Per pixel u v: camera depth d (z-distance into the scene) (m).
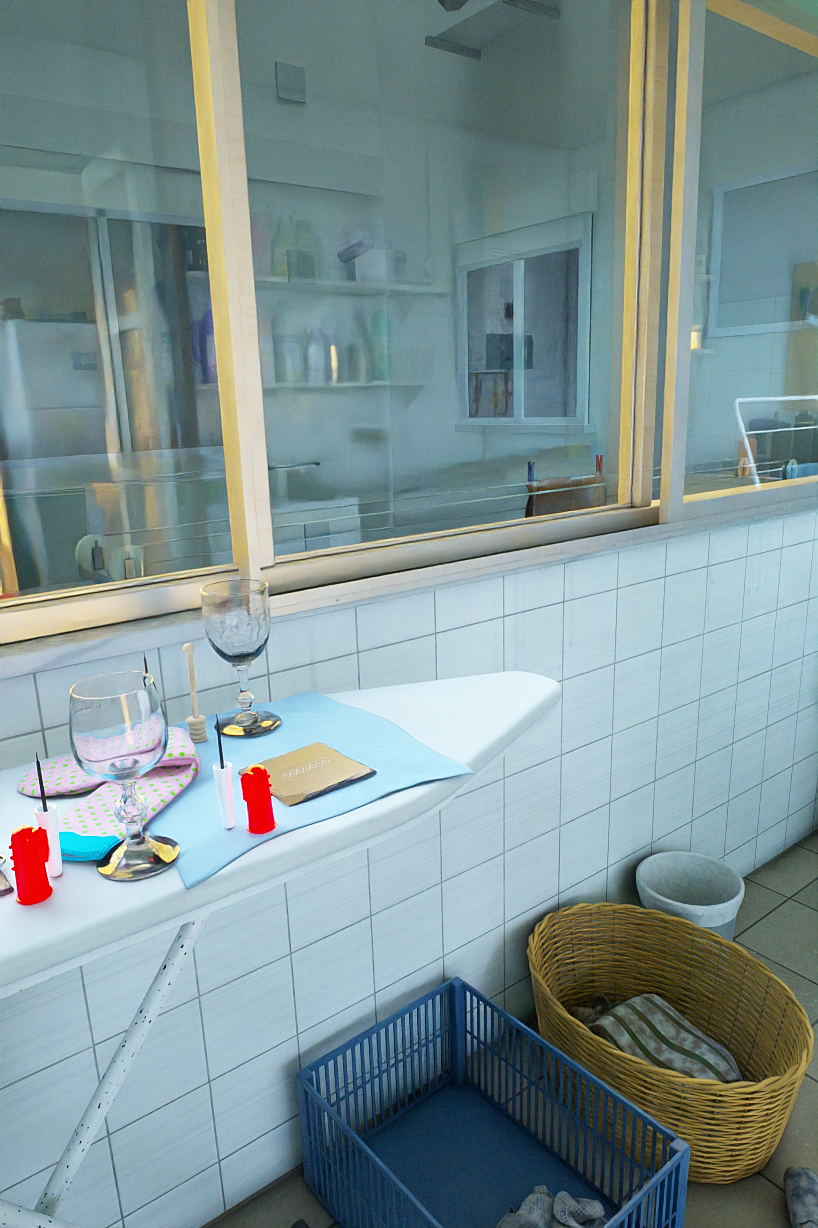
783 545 1.929
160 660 1.045
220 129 0.939
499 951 1.565
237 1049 1.231
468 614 1.355
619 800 1.713
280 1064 1.288
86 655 0.968
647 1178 1.305
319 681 1.200
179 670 1.064
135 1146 1.154
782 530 1.914
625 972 1.647
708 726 1.873
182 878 0.637
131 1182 1.160
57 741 0.985
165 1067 1.160
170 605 1.079
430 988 1.467
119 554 1.308
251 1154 1.286
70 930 0.579
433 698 1.007
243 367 1.009
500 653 1.417
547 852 1.598
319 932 1.287
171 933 1.127
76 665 0.982
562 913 1.624
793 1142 1.357
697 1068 1.398
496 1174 1.318
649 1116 1.161
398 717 0.951
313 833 0.700
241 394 1.014
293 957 1.264
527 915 1.597
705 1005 1.557
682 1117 1.241
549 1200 1.200
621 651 1.624
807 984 1.721
